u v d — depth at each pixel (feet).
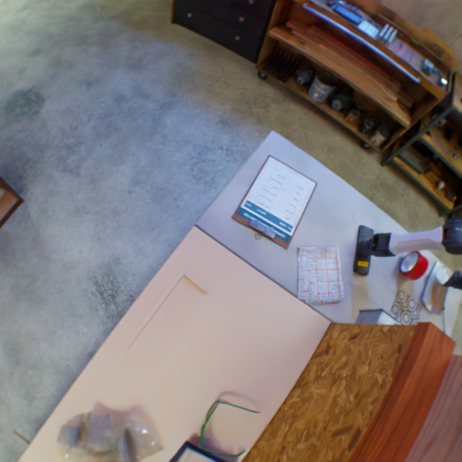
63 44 6.631
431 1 4.081
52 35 6.706
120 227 5.330
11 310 4.421
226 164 6.154
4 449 3.486
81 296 4.793
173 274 2.493
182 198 5.735
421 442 1.112
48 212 5.147
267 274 3.043
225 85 6.917
